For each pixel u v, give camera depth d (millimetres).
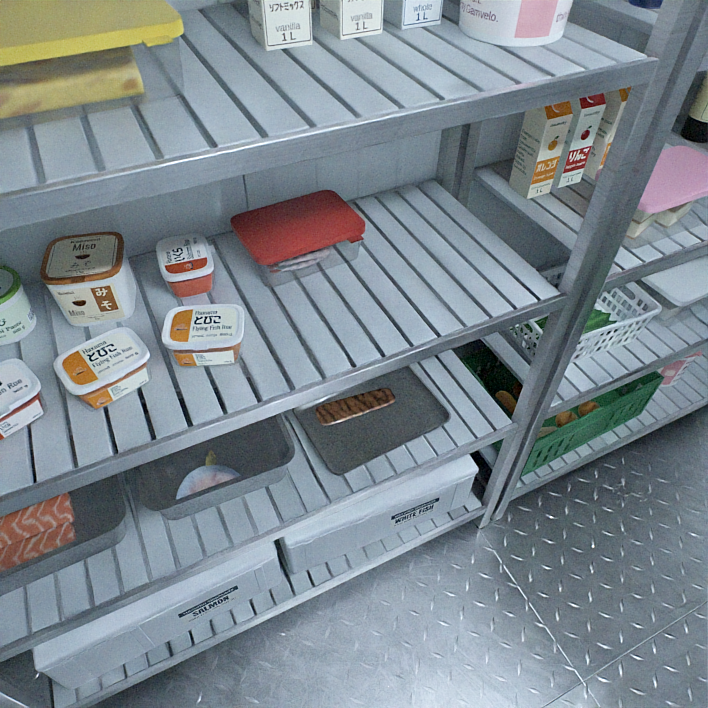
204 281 1025
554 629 1589
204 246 1052
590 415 1666
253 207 1186
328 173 1213
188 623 1400
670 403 1952
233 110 630
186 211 1123
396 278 1089
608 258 1036
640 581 1684
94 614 1065
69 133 589
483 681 1498
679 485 1908
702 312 1652
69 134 587
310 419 1372
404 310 1026
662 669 1522
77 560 1114
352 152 1205
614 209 940
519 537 1776
